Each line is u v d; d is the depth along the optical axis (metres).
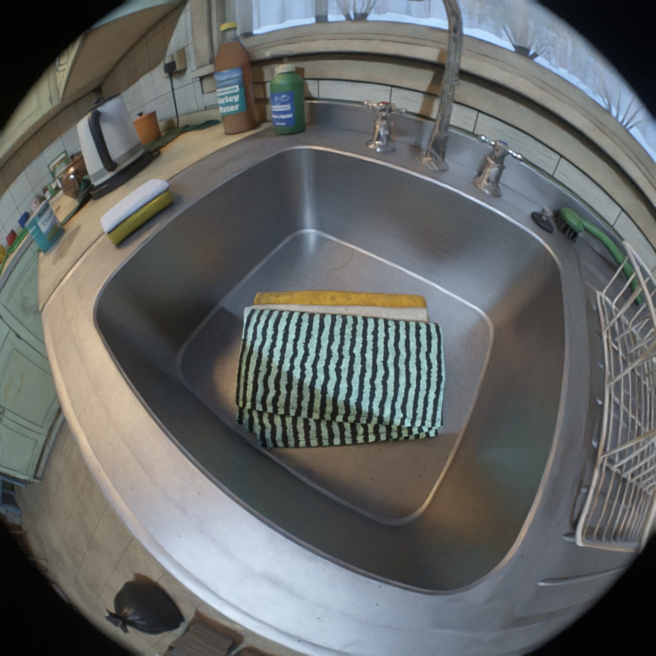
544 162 0.231
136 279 0.233
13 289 0.376
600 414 0.126
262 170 0.325
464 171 0.313
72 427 0.113
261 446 0.277
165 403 0.175
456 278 0.373
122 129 0.260
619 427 0.101
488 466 0.187
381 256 0.433
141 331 0.259
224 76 0.272
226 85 0.292
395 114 0.319
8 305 0.358
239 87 0.306
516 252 0.276
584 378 0.141
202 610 0.439
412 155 0.326
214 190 0.275
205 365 0.333
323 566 0.091
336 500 0.247
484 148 0.281
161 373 0.260
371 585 0.083
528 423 0.166
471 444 0.248
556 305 0.201
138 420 0.128
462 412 0.300
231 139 0.382
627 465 0.083
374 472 0.266
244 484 0.140
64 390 0.129
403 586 0.082
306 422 0.283
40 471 0.551
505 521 0.112
